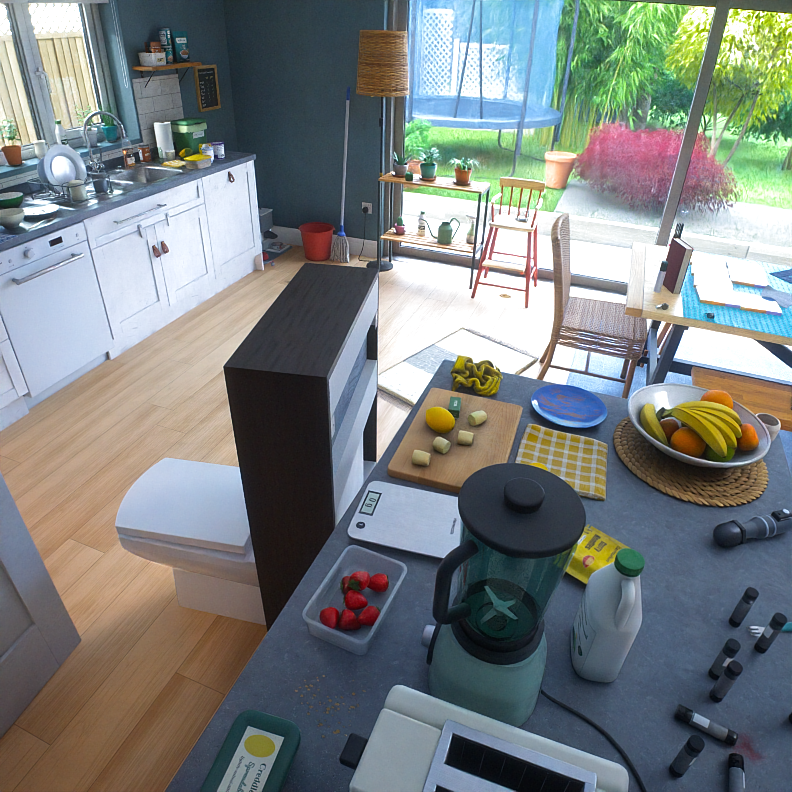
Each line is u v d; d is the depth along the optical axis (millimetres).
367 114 4386
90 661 1843
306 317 1382
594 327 2981
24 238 2634
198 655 1883
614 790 602
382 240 4937
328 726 830
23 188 3175
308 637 951
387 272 4716
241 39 4426
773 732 829
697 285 2734
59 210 2933
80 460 2673
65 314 2978
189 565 1793
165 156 4003
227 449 2779
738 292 2720
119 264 3260
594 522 1191
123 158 3795
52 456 2688
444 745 635
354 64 4226
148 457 2709
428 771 614
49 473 2589
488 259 4543
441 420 1358
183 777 762
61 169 3085
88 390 3162
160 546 1742
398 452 1329
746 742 817
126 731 1663
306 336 1303
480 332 3880
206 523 1767
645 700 873
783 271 2987
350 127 4487
